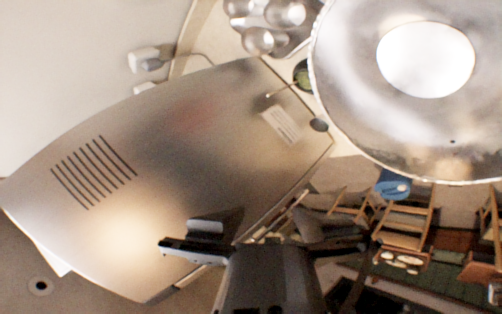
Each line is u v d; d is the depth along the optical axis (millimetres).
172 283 182
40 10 75
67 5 94
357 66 171
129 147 207
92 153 181
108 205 178
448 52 108
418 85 182
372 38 151
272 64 354
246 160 283
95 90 373
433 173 112
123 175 197
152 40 326
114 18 180
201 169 247
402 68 182
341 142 404
